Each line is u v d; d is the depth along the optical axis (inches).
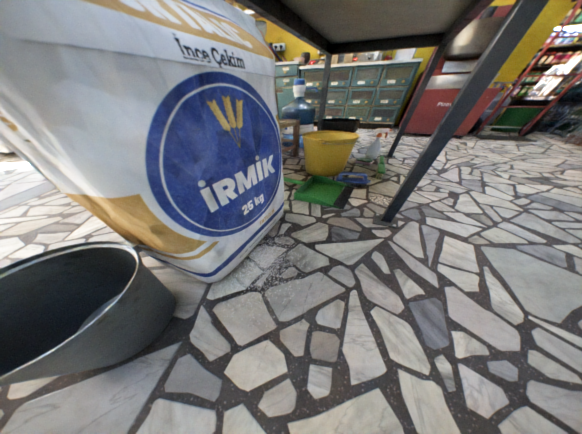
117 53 5.51
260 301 15.34
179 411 10.01
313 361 11.86
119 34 5.40
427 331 13.26
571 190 32.13
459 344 12.55
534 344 12.53
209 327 13.65
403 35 32.99
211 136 9.69
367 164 44.62
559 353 12.06
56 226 24.66
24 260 11.00
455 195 31.06
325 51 36.33
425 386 10.77
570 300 15.13
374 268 18.17
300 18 24.84
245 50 10.07
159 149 7.58
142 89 6.41
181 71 7.26
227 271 16.47
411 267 18.19
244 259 19.31
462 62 66.94
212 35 8.28
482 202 28.91
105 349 9.47
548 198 29.78
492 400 10.25
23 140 7.24
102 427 9.56
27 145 7.41
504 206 27.82
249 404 10.23
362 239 21.84
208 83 8.50
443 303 15.05
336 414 9.86
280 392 10.61
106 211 10.32
